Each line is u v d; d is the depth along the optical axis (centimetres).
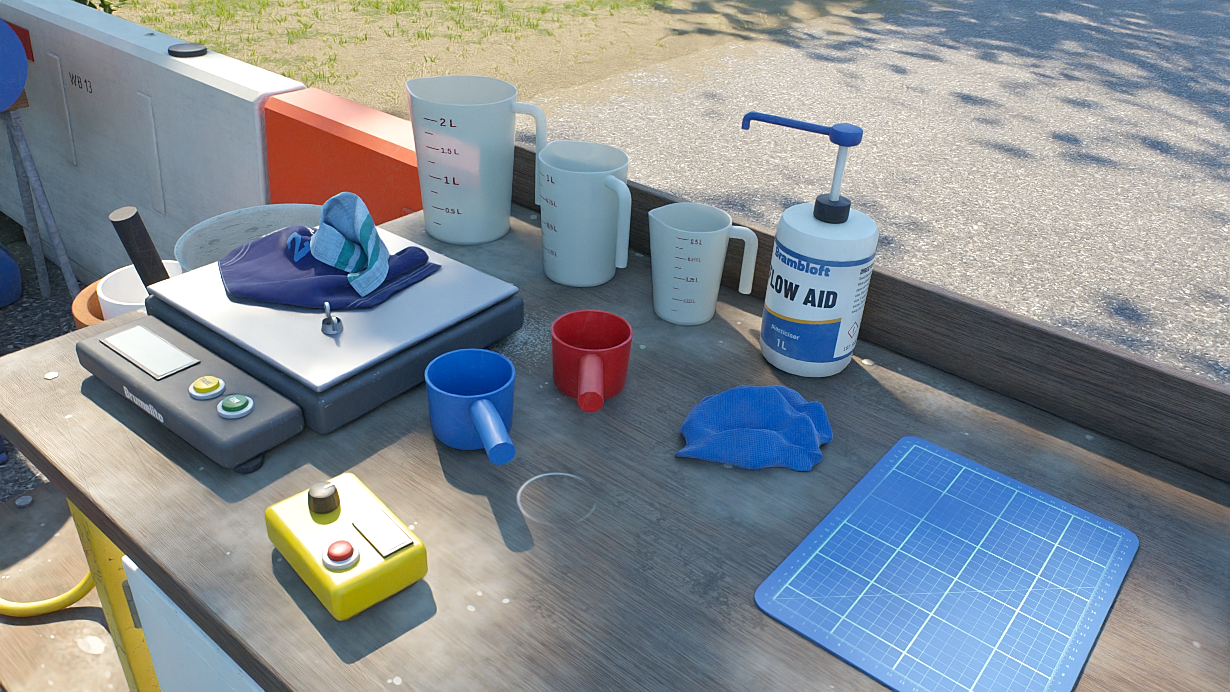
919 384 99.9
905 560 75.9
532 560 74.1
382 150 181.5
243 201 220.5
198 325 93.0
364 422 88.7
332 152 191.6
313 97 203.7
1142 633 70.8
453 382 89.7
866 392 98.0
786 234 93.6
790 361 98.7
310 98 203.0
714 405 87.8
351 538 69.5
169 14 595.8
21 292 273.9
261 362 87.8
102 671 160.5
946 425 93.5
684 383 97.6
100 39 242.6
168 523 75.5
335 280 95.9
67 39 254.0
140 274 119.3
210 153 223.5
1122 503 84.3
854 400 96.6
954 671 66.4
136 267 118.6
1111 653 69.0
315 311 94.2
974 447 90.5
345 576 66.2
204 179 229.2
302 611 68.3
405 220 130.0
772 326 98.9
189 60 224.1
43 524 190.5
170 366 87.7
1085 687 66.1
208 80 215.1
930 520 80.4
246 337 89.2
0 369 93.2
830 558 75.7
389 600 69.7
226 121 214.4
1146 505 84.2
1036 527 80.3
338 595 65.4
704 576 73.6
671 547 76.2
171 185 241.3
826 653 67.5
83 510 80.2
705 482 83.7
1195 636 70.9
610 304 111.8
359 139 185.5
